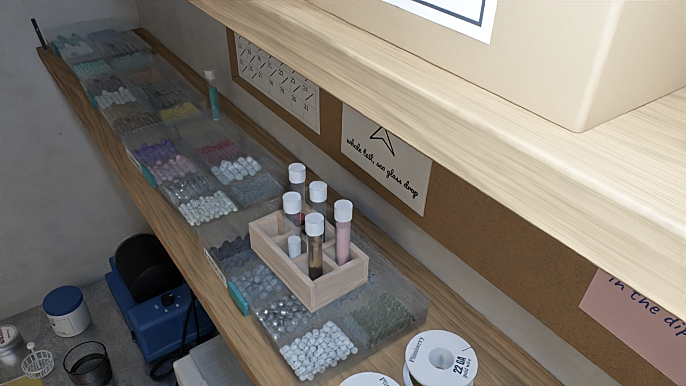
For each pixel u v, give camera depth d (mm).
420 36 160
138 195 620
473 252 449
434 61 158
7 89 1005
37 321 1224
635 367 352
